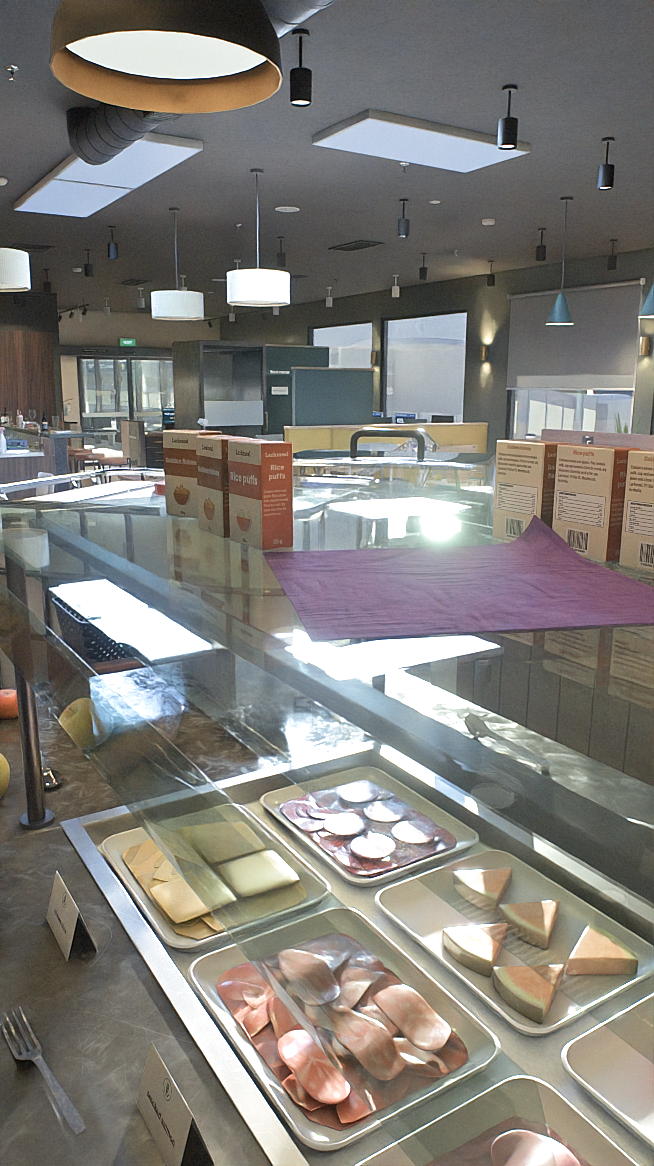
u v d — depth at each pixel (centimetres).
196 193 639.7
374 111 444.3
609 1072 79.1
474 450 1094.1
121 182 583.8
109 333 1632.6
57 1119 70.3
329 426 977.5
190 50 125.5
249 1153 67.3
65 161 542.6
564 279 969.9
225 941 98.2
